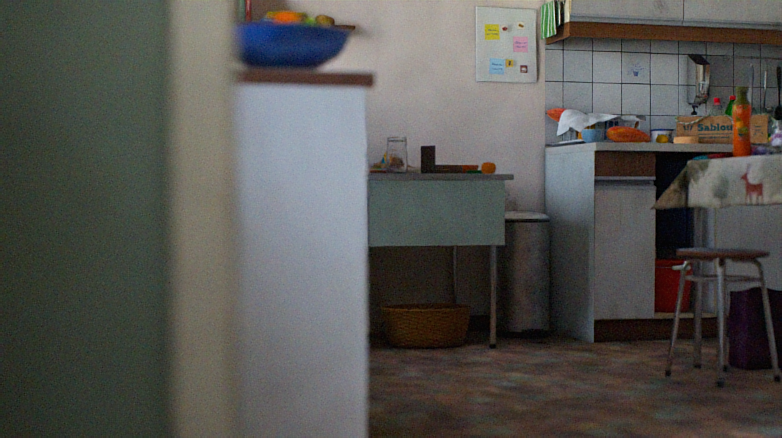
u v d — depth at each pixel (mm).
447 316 4575
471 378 3816
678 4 5084
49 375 1068
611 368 4037
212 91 1091
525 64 5237
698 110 5467
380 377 3839
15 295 1059
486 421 3077
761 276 3738
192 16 1085
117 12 1079
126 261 1084
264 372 2200
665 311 4903
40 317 1065
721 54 5494
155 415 1092
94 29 1074
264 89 2194
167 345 1094
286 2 4971
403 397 3451
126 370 1085
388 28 5085
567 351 4489
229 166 1096
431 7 5133
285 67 2285
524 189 5252
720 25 5153
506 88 5225
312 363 2223
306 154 2216
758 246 4905
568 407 3282
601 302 4727
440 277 5158
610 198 4732
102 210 1078
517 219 4905
